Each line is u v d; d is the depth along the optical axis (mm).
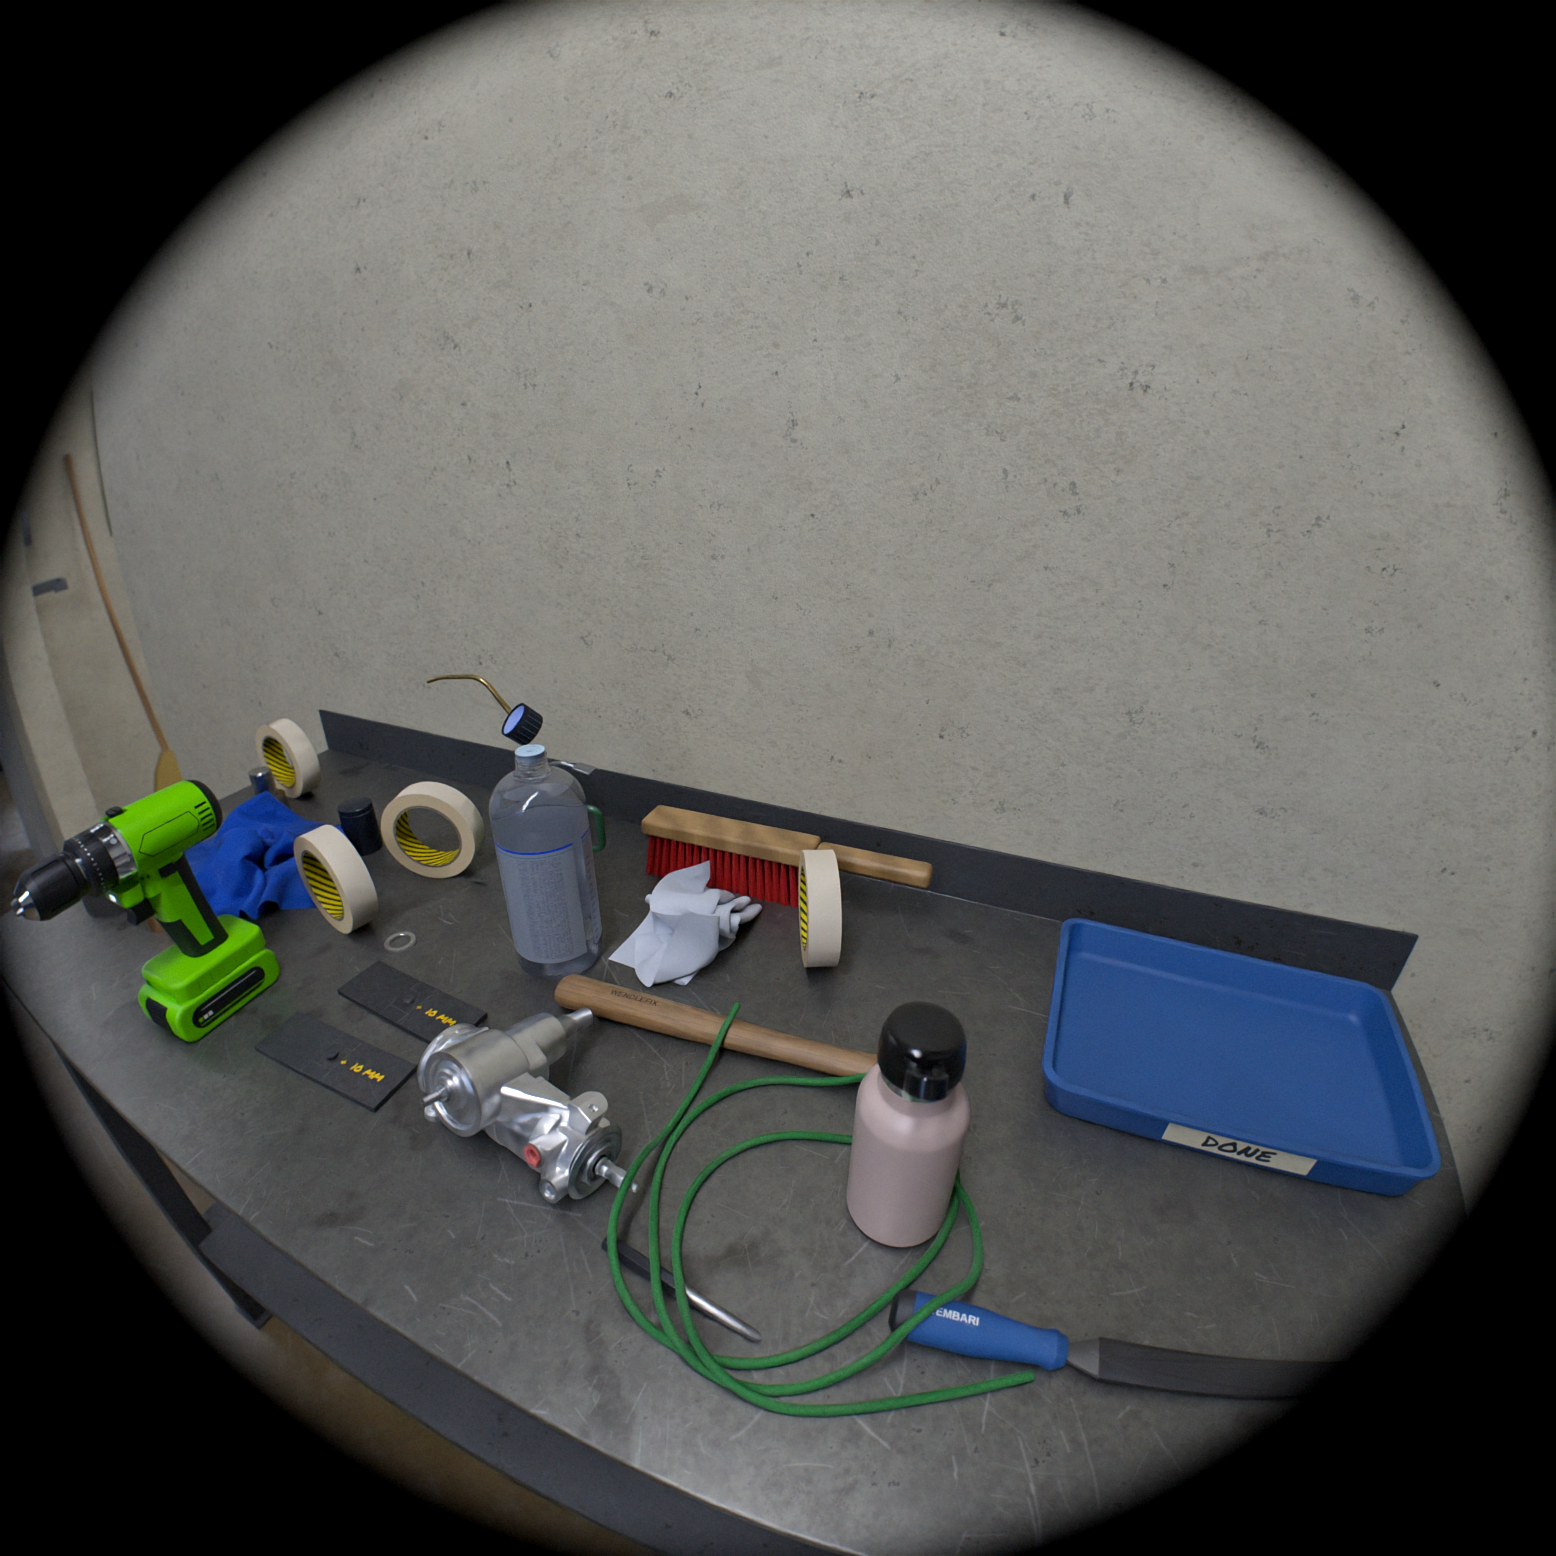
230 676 1186
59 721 1899
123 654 2070
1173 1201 468
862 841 817
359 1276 405
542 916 631
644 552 781
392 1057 566
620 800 932
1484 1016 627
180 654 1229
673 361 683
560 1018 559
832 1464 329
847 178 562
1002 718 707
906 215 559
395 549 916
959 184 534
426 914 752
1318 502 532
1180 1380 349
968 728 724
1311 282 470
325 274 785
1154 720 653
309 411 879
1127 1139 517
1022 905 773
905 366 610
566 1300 406
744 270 624
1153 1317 395
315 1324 848
